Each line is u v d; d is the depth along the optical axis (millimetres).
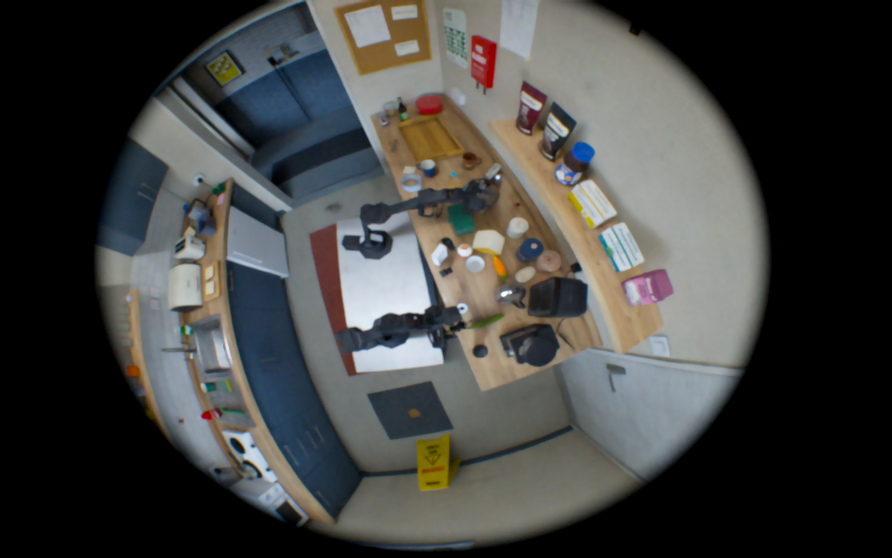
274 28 1149
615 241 519
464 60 921
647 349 573
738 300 216
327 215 2309
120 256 653
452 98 1412
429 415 1646
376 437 1599
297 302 2051
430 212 1210
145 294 830
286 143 2817
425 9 710
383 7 646
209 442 706
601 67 332
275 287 1843
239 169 1496
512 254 1106
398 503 922
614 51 257
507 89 789
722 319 264
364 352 1166
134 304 630
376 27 791
